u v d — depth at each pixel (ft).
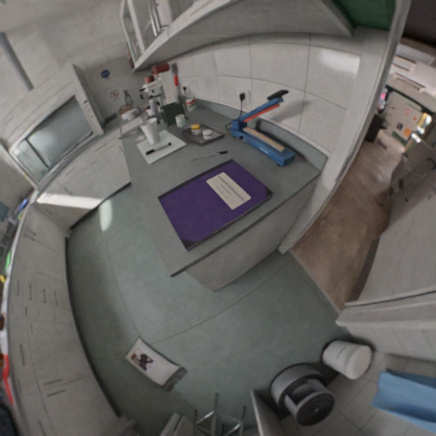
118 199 6.034
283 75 1.204
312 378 1.384
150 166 2.072
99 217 5.631
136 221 5.239
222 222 1.356
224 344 2.862
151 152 2.187
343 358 1.314
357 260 3.348
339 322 2.357
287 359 2.290
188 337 3.041
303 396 1.128
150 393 1.831
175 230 1.364
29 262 2.130
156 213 1.583
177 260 1.284
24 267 1.836
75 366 1.447
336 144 1.246
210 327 3.179
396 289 1.129
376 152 6.711
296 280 3.554
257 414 0.949
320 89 0.961
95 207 5.875
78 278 4.066
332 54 0.517
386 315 1.035
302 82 1.080
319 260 3.713
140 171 2.047
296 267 3.756
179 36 0.863
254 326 3.058
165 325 3.253
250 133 1.977
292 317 2.996
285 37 0.702
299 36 0.586
